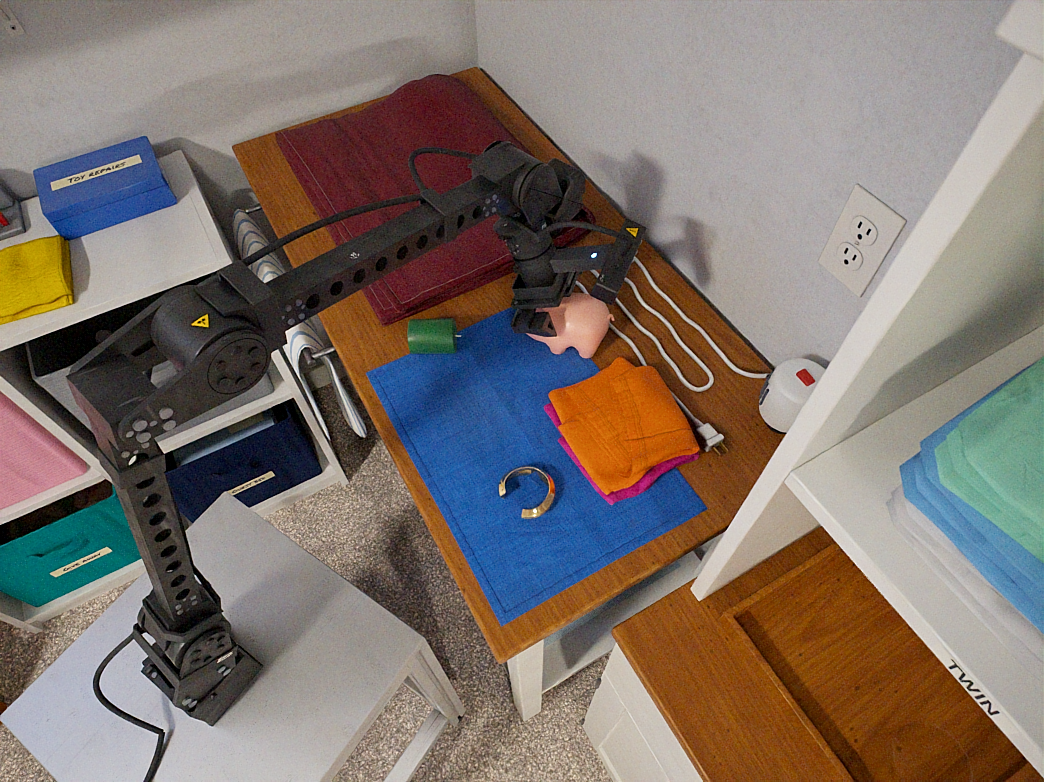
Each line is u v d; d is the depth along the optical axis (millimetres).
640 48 929
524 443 886
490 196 718
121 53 1088
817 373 822
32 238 1104
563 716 1431
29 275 1019
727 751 682
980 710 693
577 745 1400
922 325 383
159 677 779
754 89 777
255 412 1373
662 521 823
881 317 355
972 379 535
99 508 1371
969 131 581
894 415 517
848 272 763
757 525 592
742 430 894
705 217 961
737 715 701
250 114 1265
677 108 914
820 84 695
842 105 682
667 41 874
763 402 860
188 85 1174
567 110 1180
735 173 866
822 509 476
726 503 836
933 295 351
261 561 962
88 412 515
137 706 857
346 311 1027
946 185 292
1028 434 374
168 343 530
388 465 1780
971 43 550
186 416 529
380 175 1172
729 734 691
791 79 725
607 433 865
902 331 372
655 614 761
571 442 866
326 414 1875
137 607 928
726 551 645
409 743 1408
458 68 1412
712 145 883
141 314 537
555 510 834
